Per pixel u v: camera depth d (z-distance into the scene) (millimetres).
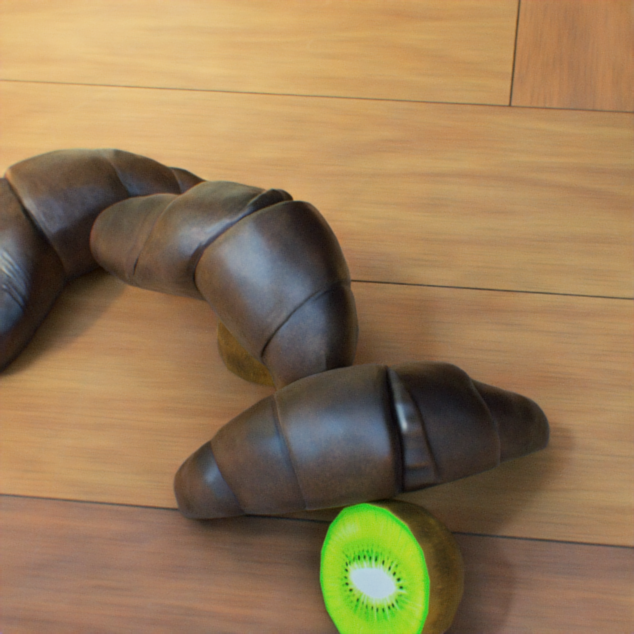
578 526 539
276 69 744
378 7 780
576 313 616
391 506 486
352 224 660
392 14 775
